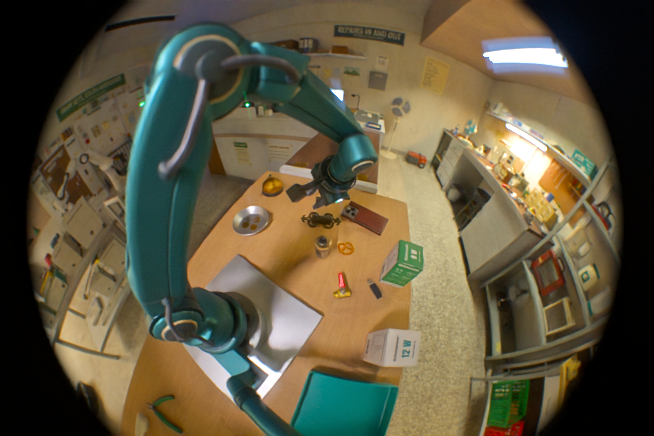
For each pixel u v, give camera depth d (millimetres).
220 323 166
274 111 1414
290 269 405
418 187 2288
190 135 51
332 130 171
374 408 192
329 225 510
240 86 63
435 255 1478
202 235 1456
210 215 1646
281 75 74
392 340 206
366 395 214
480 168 1337
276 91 80
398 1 752
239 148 1639
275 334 283
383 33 1407
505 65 562
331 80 2336
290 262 418
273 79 73
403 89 2092
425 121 2377
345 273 408
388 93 2244
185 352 224
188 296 129
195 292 171
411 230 1686
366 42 1622
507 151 1154
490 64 783
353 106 2635
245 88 67
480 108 1684
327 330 313
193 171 69
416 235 1643
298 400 195
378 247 466
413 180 2412
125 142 1302
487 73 1089
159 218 63
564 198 434
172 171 54
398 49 1561
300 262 420
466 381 634
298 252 440
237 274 362
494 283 1098
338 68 2124
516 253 825
